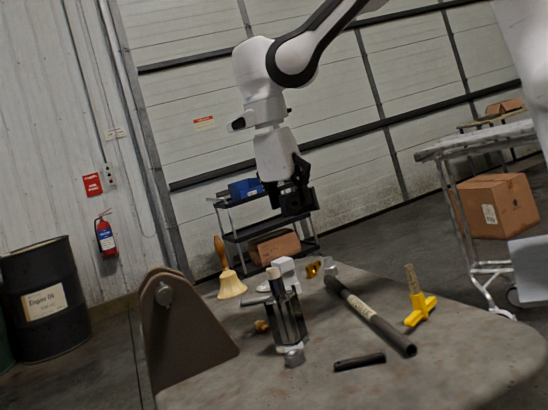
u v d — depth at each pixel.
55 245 4.015
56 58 4.757
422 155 2.524
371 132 5.705
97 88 4.846
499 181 3.670
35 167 4.570
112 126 4.843
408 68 5.997
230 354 0.884
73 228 4.605
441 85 6.123
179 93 5.031
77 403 2.886
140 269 4.748
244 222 5.070
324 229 5.350
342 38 5.745
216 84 5.173
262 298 1.140
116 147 4.811
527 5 0.890
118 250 4.690
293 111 5.418
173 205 4.858
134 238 4.770
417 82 6.007
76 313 4.018
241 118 0.987
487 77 6.381
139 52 4.951
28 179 4.534
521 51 0.897
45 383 3.361
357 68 5.758
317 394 0.685
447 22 6.287
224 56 5.235
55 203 4.584
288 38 0.891
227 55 5.248
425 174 5.867
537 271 0.924
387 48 5.938
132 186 4.829
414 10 6.058
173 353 0.853
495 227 3.583
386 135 5.761
